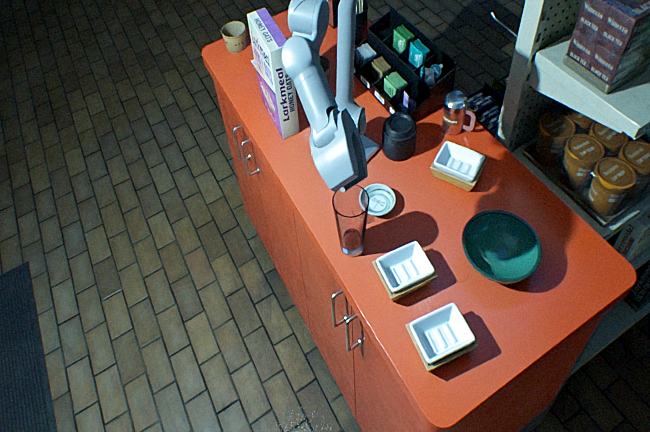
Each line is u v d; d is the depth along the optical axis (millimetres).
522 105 1369
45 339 2186
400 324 1110
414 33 1569
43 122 3072
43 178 2782
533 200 1279
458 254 1203
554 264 1165
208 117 2967
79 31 3656
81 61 3426
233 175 2669
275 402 1934
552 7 1211
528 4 1199
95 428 1938
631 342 1952
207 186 2638
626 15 1036
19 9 3921
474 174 1280
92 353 2127
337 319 1466
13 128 3063
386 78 1554
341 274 1199
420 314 1120
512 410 1322
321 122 955
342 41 1213
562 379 1455
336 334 1552
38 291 2338
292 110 1442
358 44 1736
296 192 1366
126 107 3088
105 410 1976
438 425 979
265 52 1341
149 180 2701
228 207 2539
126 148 2868
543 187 1301
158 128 2947
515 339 1067
